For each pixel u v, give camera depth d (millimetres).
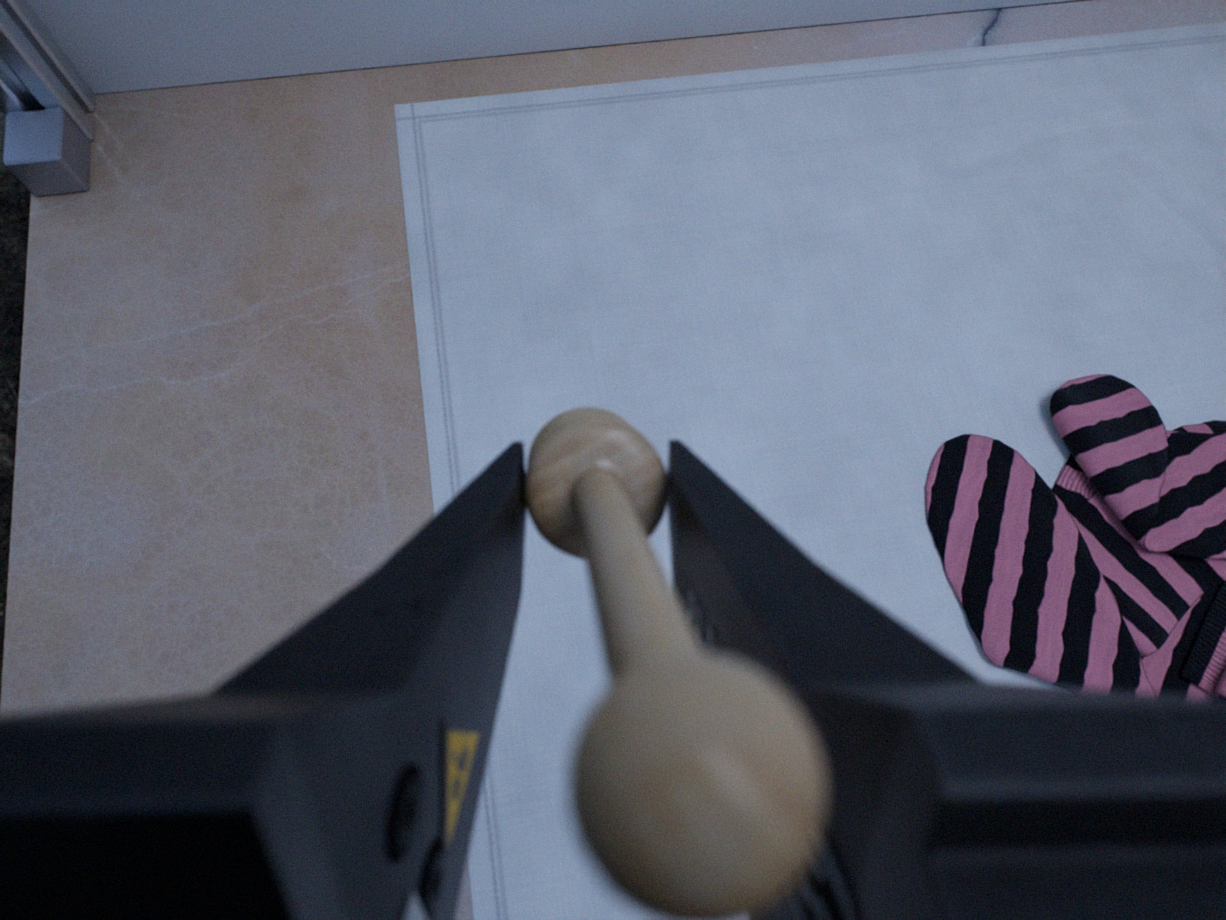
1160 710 52
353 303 415
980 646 374
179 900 52
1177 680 371
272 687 73
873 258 435
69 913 52
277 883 51
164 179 433
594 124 454
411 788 75
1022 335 424
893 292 429
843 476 397
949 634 376
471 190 437
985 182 452
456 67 463
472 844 341
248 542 376
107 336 404
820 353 416
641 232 434
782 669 76
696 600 107
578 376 407
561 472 118
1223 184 458
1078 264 439
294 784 53
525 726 356
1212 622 377
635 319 418
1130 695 58
